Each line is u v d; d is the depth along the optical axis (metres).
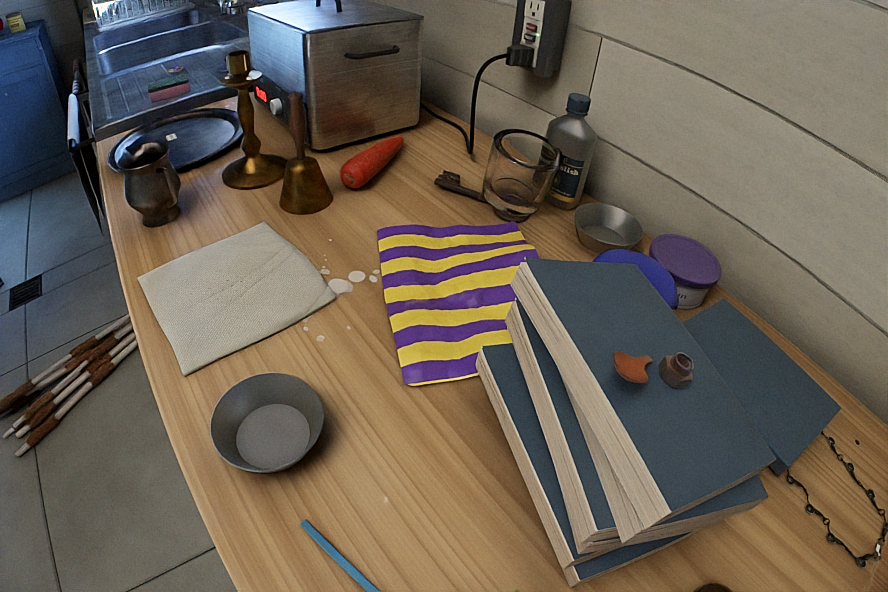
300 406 0.380
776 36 0.369
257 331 0.436
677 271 0.482
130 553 1.029
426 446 0.372
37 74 1.909
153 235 0.540
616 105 0.577
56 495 1.096
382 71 0.658
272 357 0.423
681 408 0.253
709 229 0.543
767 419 0.371
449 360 0.429
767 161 0.443
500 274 0.498
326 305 0.473
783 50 0.371
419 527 0.325
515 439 0.336
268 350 0.428
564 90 0.634
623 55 0.532
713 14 0.412
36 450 1.183
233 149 0.703
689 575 0.300
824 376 0.445
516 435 0.334
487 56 0.721
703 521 0.242
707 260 0.502
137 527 1.084
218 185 0.625
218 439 0.335
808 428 0.358
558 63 0.614
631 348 0.278
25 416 1.195
